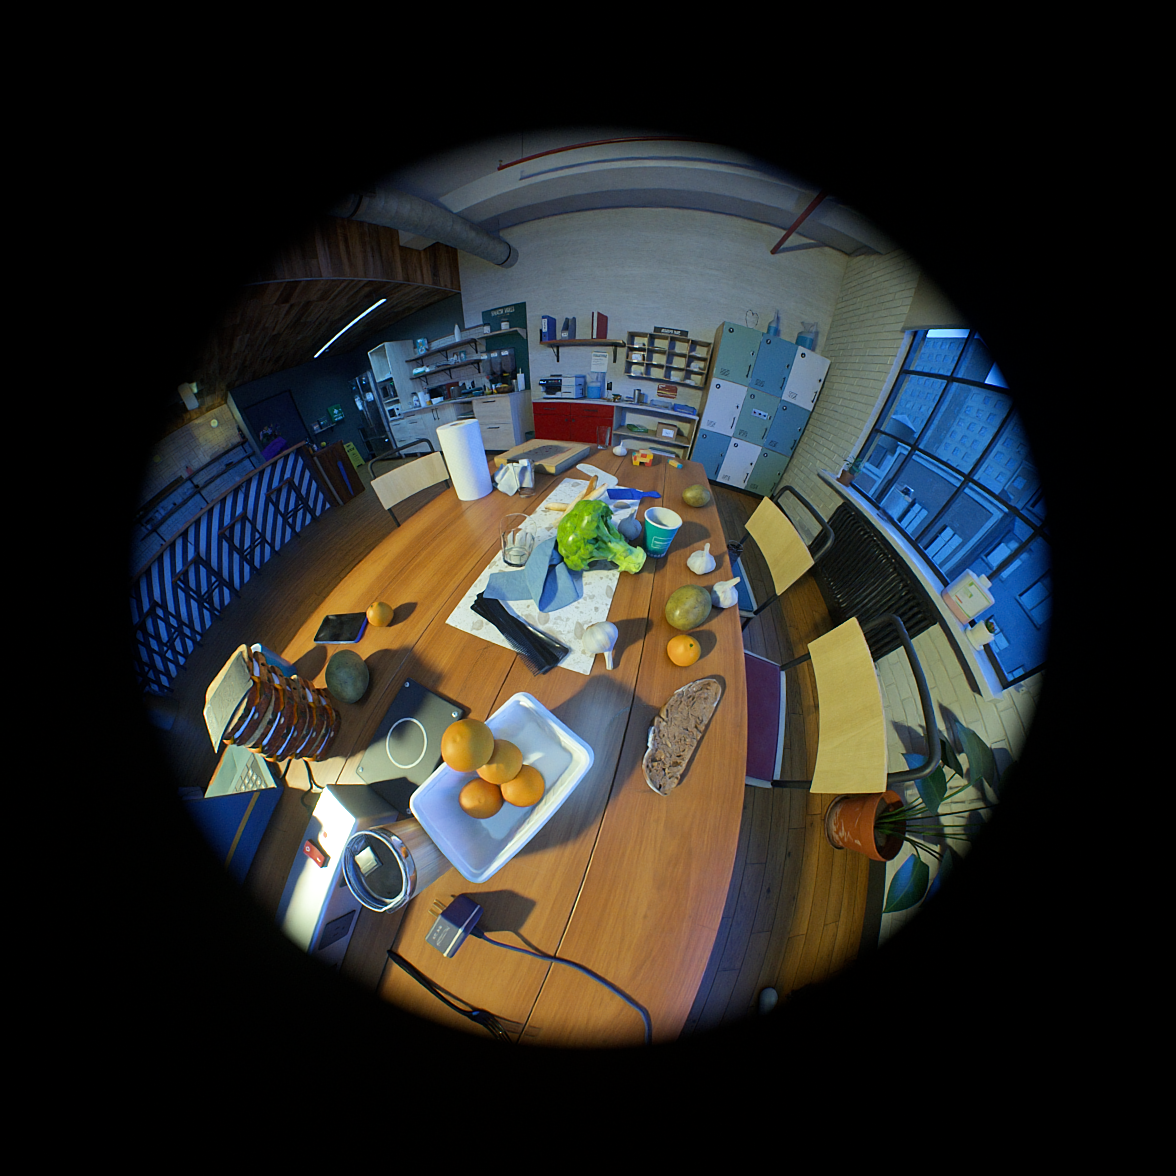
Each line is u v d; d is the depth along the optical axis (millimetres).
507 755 187
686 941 85
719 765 235
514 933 94
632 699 306
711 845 167
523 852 166
